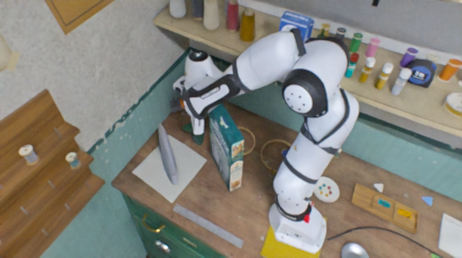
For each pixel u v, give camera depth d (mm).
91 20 938
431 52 987
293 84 665
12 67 777
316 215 1133
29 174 838
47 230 1021
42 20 805
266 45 746
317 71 667
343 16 1051
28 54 802
